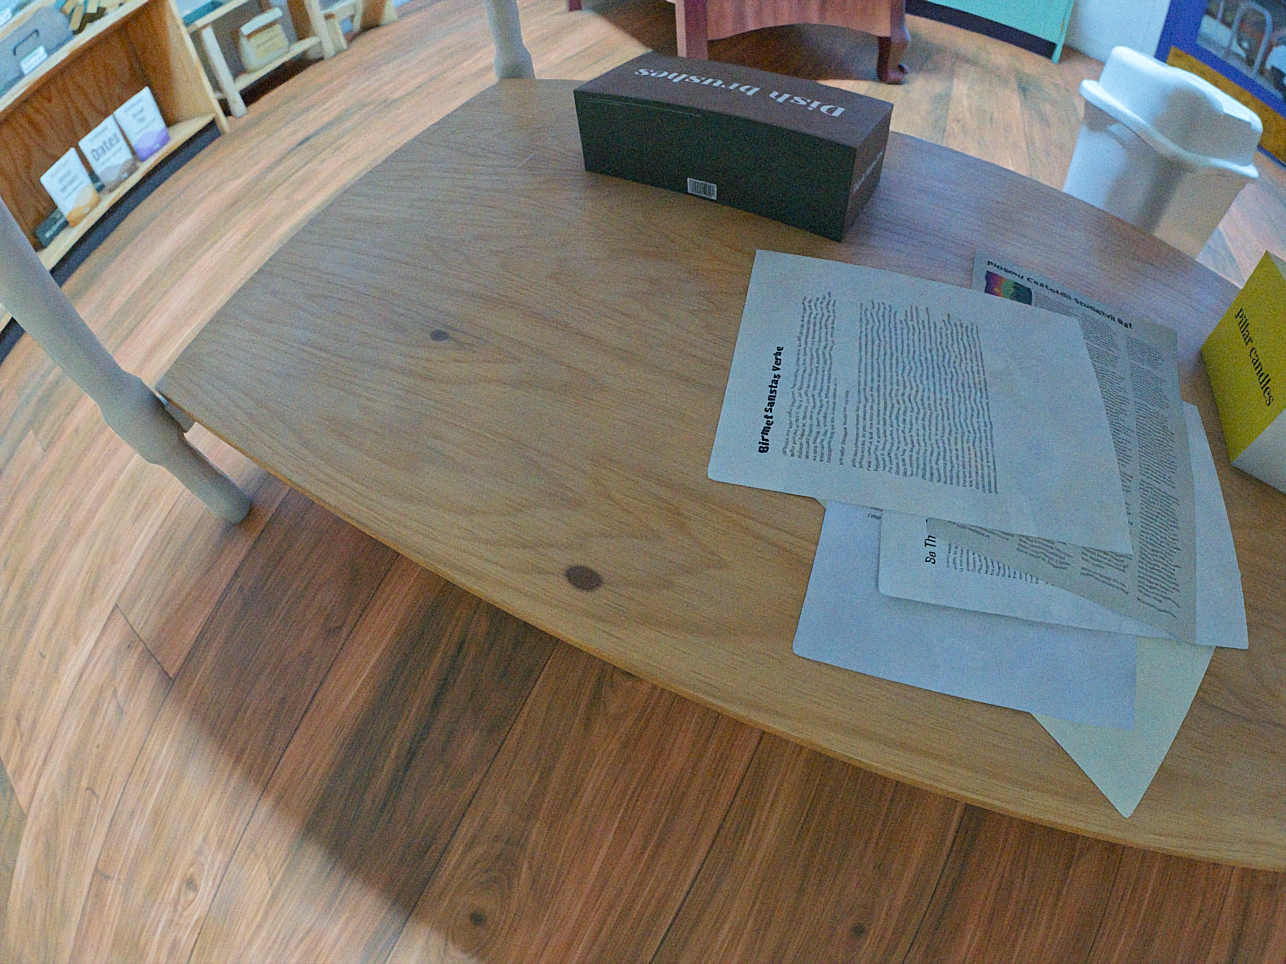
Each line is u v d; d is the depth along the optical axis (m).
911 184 0.487
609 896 0.379
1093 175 0.589
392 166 0.572
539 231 0.465
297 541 0.554
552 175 0.516
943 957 0.326
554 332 0.398
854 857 0.382
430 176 0.544
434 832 0.407
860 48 1.230
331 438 0.365
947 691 0.259
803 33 1.295
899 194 0.476
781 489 0.323
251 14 1.491
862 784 0.412
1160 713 0.233
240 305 0.465
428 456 0.351
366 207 0.526
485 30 1.512
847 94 0.414
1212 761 0.211
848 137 0.368
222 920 0.343
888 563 0.294
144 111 1.120
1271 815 0.179
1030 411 0.338
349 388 0.387
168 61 1.125
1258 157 1.219
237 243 0.914
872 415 0.343
